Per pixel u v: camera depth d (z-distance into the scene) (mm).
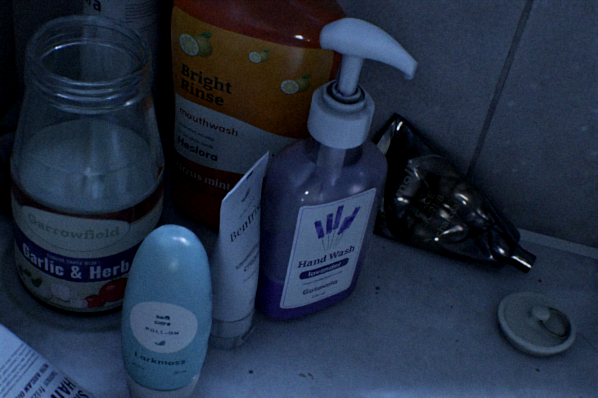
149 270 435
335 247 527
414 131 598
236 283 502
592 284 617
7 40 620
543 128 585
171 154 587
